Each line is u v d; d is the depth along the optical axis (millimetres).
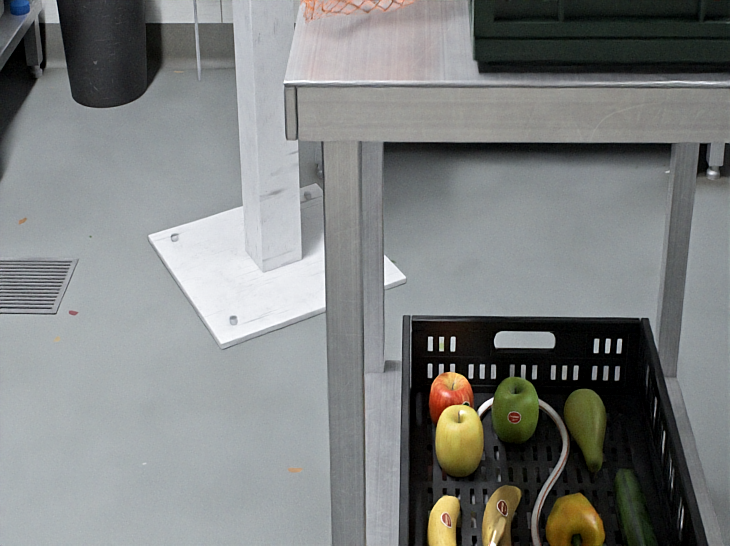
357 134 1082
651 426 1857
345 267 1145
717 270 2714
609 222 2890
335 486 1239
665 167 3104
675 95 1055
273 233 2691
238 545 2059
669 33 1050
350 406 1202
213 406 2359
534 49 1061
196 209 2974
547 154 3172
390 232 2871
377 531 1755
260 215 2660
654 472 1817
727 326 2542
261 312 2589
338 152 1102
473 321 1936
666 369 2028
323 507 2129
